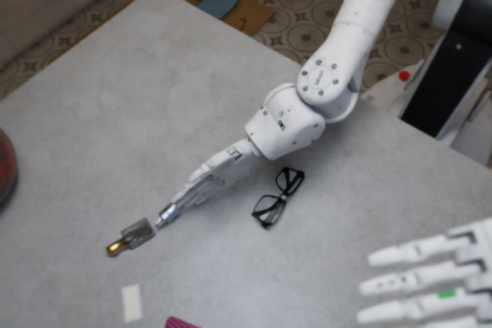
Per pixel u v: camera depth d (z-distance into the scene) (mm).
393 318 306
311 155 835
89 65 971
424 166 816
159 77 947
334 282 710
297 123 645
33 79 954
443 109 1037
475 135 1353
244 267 727
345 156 832
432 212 769
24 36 2067
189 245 750
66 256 745
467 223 756
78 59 981
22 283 724
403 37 2094
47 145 864
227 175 724
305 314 686
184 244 751
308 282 712
